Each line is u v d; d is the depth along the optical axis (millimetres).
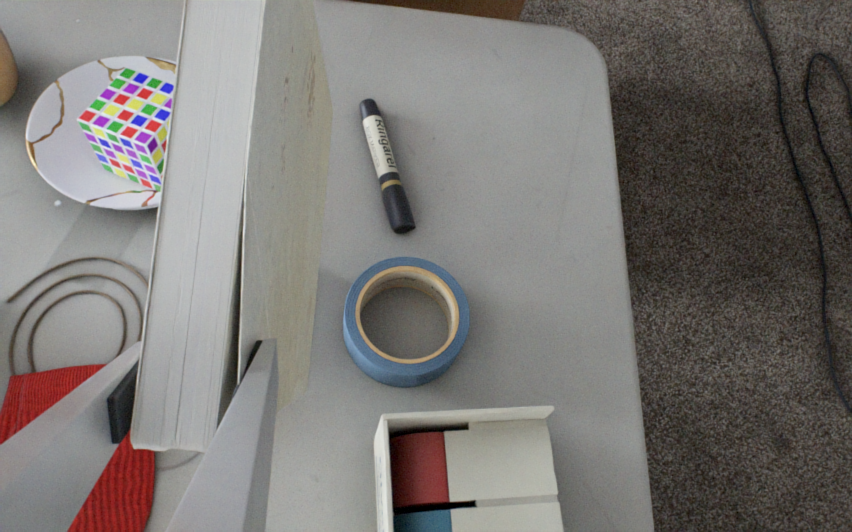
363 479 551
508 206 675
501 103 727
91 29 697
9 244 593
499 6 851
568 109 735
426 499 491
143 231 614
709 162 1682
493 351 611
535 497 502
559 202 685
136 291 591
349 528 535
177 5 725
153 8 719
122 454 522
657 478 1336
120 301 585
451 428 533
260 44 174
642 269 1532
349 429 566
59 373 538
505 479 504
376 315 610
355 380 583
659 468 1345
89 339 569
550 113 730
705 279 1537
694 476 1347
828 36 1919
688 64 1803
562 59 764
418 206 662
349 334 561
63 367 557
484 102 725
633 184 1619
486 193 678
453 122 709
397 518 494
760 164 1694
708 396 1420
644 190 1622
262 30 175
